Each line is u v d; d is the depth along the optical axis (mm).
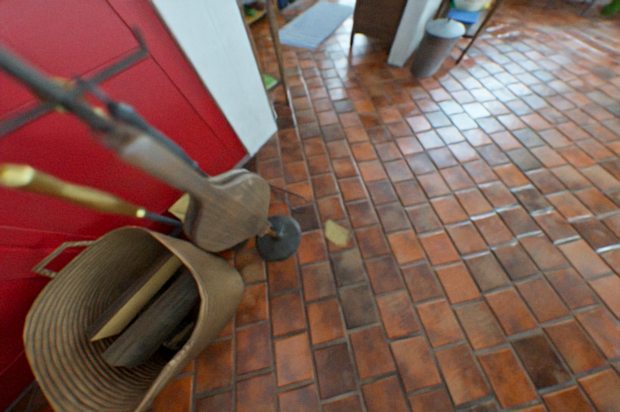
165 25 485
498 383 571
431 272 728
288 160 1029
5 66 105
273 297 711
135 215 212
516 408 548
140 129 175
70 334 455
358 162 1008
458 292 692
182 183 168
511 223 806
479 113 1143
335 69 1453
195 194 187
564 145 996
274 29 839
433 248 772
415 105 1210
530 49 1457
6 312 478
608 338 611
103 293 558
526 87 1238
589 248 745
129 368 465
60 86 127
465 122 1109
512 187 892
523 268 721
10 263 439
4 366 530
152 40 481
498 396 558
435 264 742
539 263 727
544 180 900
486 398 560
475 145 1023
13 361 541
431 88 1279
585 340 611
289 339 646
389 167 978
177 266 583
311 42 1654
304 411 561
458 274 721
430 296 689
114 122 112
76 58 395
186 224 224
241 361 623
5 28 317
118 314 463
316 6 2043
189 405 579
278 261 774
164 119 600
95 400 379
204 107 694
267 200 334
